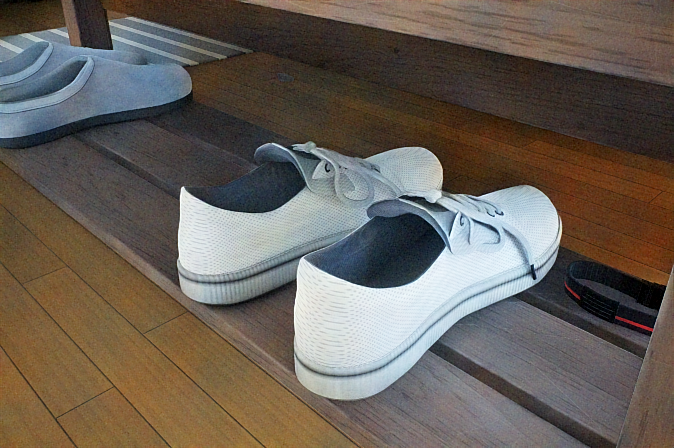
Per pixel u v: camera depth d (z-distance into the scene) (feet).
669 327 0.591
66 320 2.194
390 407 1.172
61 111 2.372
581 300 1.427
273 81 4.803
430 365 1.273
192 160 2.217
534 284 1.506
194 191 1.447
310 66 5.186
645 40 0.548
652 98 1.575
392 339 1.150
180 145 2.344
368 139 3.714
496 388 1.266
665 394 0.618
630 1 0.546
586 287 1.408
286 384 1.284
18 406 1.835
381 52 2.181
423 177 1.755
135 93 2.559
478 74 1.924
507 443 1.095
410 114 4.107
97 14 3.245
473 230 1.312
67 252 2.598
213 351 2.045
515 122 3.960
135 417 1.794
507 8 0.633
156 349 2.055
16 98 2.433
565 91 1.737
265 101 4.367
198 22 2.950
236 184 1.550
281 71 5.055
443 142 3.664
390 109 4.199
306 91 4.570
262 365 1.334
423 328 1.248
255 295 1.469
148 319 2.196
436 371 1.257
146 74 2.595
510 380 1.235
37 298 2.311
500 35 0.649
